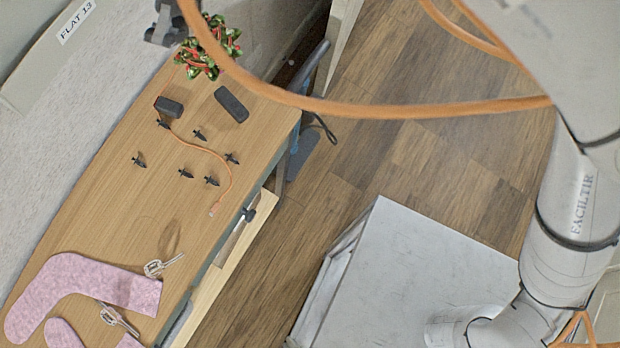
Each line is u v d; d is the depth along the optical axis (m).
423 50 1.904
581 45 0.174
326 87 1.764
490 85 1.888
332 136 1.674
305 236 1.661
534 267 0.381
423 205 1.723
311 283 1.618
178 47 0.933
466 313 0.674
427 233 0.871
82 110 0.768
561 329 0.512
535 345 0.503
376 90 1.833
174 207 0.845
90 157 0.886
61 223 0.818
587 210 0.322
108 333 0.773
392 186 1.733
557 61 0.186
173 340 1.348
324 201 1.699
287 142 0.996
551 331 0.509
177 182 0.858
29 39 0.528
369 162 1.751
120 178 0.851
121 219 0.831
